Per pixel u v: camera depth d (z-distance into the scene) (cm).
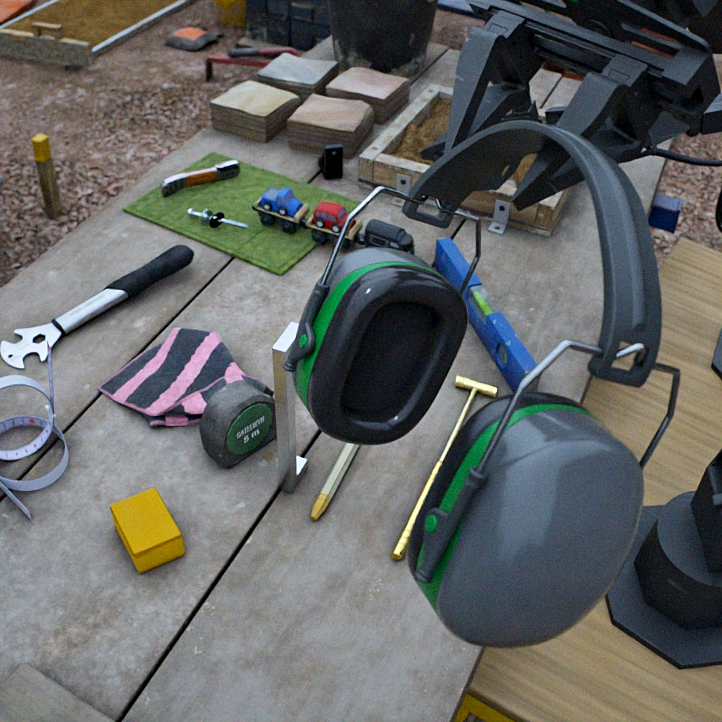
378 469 81.4
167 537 71.1
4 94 324.5
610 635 83.5
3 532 74.3
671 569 80.9
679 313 123.2
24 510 75.5
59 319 94.5
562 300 101.6
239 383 79.8
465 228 112.5
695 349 117.2
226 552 73.8
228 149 127.3
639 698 78.1
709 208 270.3
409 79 147.9
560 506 32.8
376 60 144.7
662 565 82.0
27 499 77.3
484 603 33.7
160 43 362.4
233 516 76.8
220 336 95.2
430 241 110.0
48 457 81.2
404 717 62.7
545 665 81.1
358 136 125.5
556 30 44.5
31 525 75.1
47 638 66.5
